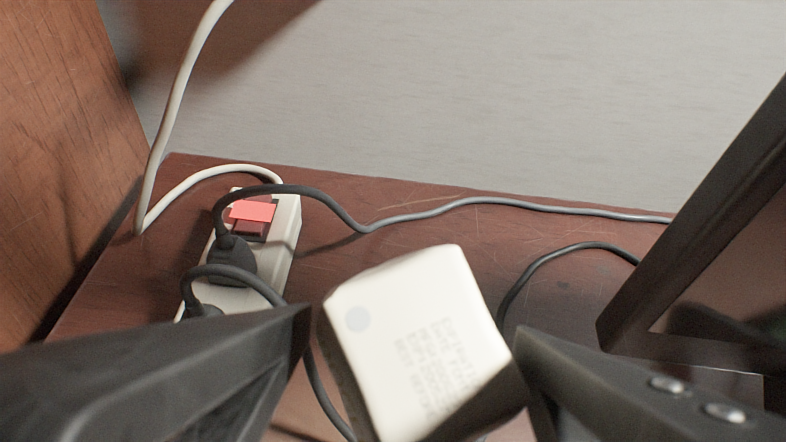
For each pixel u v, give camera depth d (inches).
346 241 14.76
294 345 4.36
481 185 19.42
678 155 17.49
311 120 17.89
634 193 18.98
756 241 7.29
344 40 15.48
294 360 4.43
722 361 9.87
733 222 7.09
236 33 15.67
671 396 2.78
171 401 2.44
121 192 17.32
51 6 13.05
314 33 15.41
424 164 18.91
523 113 16.82
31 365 2.20
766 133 6.34
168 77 17.13
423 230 15.31
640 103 16.12
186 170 16.32
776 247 7.34
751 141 6.59
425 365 3.94
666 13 13.97
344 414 11.23
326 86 16.78
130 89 17.66
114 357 2.45
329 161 19.26
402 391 3.87
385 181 16.72
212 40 15.93
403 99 16.86
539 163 18.34
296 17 15.08
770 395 10.38
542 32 14.70
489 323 4.15
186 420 2.62
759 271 7.77
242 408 3.66
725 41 14.40
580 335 13.16
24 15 12.21
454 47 15.30
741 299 8.33
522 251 15.04
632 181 18.55
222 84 17.12
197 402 2.71
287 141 18.72
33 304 13.72
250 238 12.77
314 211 15.50
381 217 15.55
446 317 4.08
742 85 15.35
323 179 16.55
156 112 18.31
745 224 7.09
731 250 7.48
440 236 15.19
